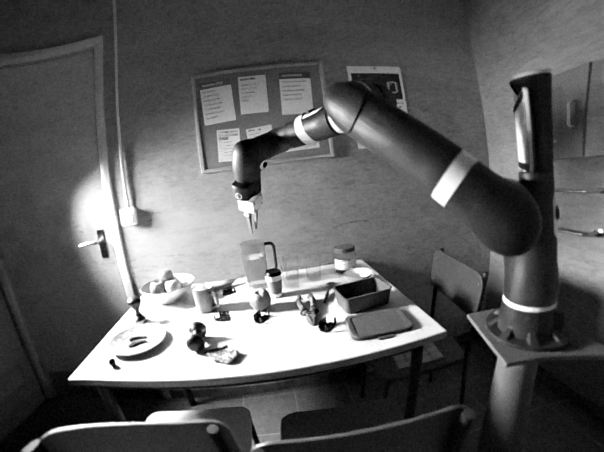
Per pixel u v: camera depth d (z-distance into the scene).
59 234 1.263
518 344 0.491
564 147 0.832
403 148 0.465
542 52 0.933
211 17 1.175
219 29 1.192
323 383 1.529
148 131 1.240
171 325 0.946
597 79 0.735
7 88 1.105
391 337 0.725
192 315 1.018
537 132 0.444
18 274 1.264
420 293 1.516
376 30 1.262
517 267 0.520
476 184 0.398
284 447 0.378
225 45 1.210
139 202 1.288
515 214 0.367
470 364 1.380
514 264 0.530
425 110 1.355
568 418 0.924
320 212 1.384
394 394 1.324
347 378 1.539
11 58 1.073
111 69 1.161
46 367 1.371
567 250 0.967
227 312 0.979
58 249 1.274
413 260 1.477
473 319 0.658
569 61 0.852
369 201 1.400
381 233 1.433
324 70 1.277
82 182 1.239
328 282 1.172
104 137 1.204
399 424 0.374
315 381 1.530
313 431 0.731
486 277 0.855
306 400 1.403
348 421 0.750
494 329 0.572
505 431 0.570
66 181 1.226
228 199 1.331
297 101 1.279
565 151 0.831
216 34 1.195
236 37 1.208
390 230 1.435
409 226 1.443
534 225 0.359
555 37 0.881
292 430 0.745
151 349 0.787
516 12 1.000
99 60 1.131
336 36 1.252
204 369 0.684
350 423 0.740
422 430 0.384
